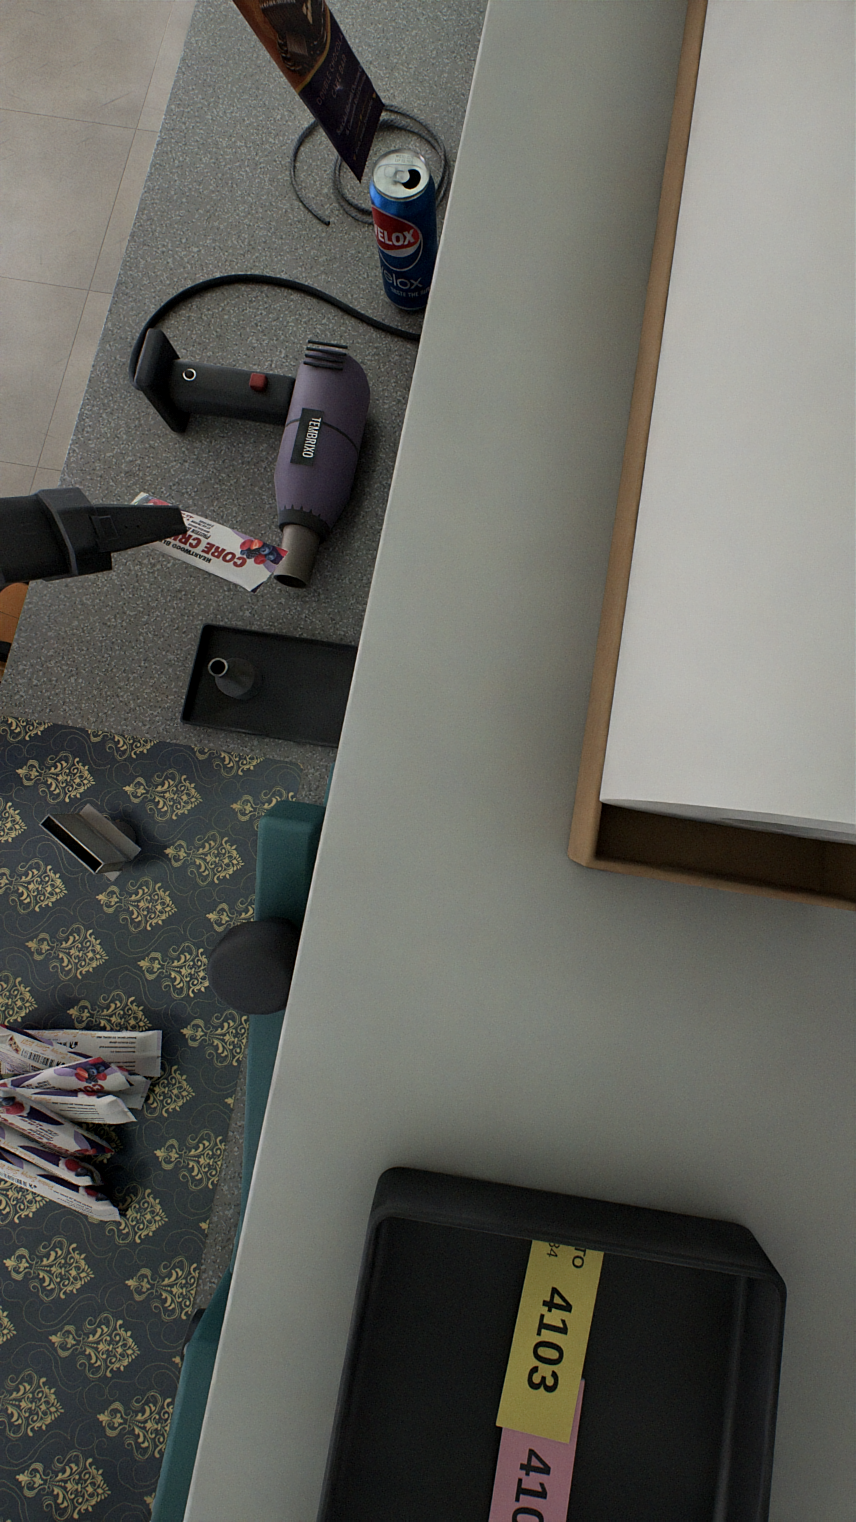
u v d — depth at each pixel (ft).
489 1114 0.578
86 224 5.500
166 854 1.791
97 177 5.571
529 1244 0.554
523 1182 0.570
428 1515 0.523
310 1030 0.587
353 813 0.617
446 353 0.693
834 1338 0.554
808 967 0.601
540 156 0.732
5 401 5.240
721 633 0.361
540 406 0.685
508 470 0.673
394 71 2.201
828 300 0.358
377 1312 0.544
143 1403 1.589
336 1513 0.521
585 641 0.646
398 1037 0.587
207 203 2.113
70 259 5.446
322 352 1.758
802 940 0.604
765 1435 0.487
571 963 0.599
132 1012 1.726
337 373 1.761
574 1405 0.529
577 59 0.753
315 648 1.879
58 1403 1.587
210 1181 1.667
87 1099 1.513
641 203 0.725
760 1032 0.591
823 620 0.323
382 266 1.921
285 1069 0.582
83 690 1.862
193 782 1.822
